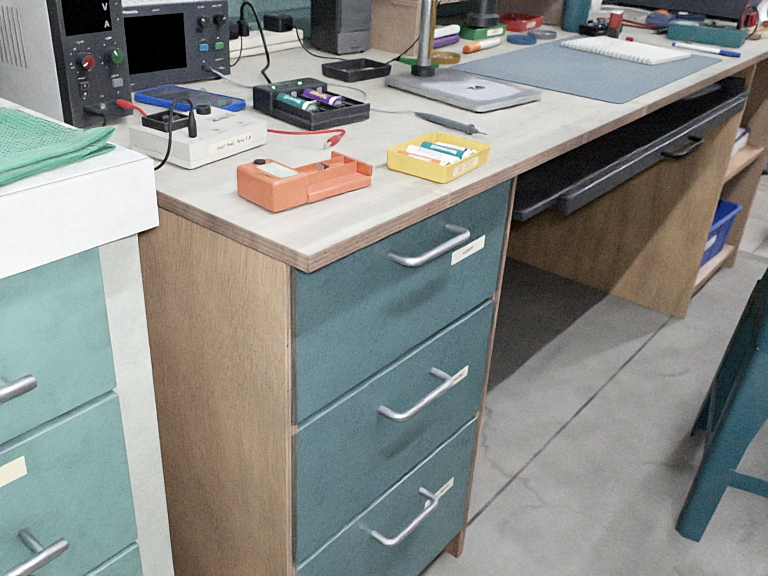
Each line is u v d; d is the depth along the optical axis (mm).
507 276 2279
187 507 986
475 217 943
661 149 1343
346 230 695
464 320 1017
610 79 1309
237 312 761
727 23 1992
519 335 1980
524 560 1316
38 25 869
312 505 869
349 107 984
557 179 1154
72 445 696
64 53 860
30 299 611
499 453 1562
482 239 978
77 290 643
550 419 1671
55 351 647
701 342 1993
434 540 1200
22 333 616
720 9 2011
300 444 807
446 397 1055
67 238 600
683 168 1955
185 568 1056
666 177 1991
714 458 1305
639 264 2123
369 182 793
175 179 789
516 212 1035
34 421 654
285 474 806
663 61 1458
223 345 798
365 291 806
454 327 1001
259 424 805
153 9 1059
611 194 2106
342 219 717
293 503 836
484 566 1300
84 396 687
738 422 1265
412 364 944
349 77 1196
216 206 730
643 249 2101
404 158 828
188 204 735
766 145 2216
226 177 802
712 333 2037
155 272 837
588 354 1915
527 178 1152
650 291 2129
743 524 1417
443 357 1005
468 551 1328
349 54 1401
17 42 907
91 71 895
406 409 972
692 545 1365
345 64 1270
